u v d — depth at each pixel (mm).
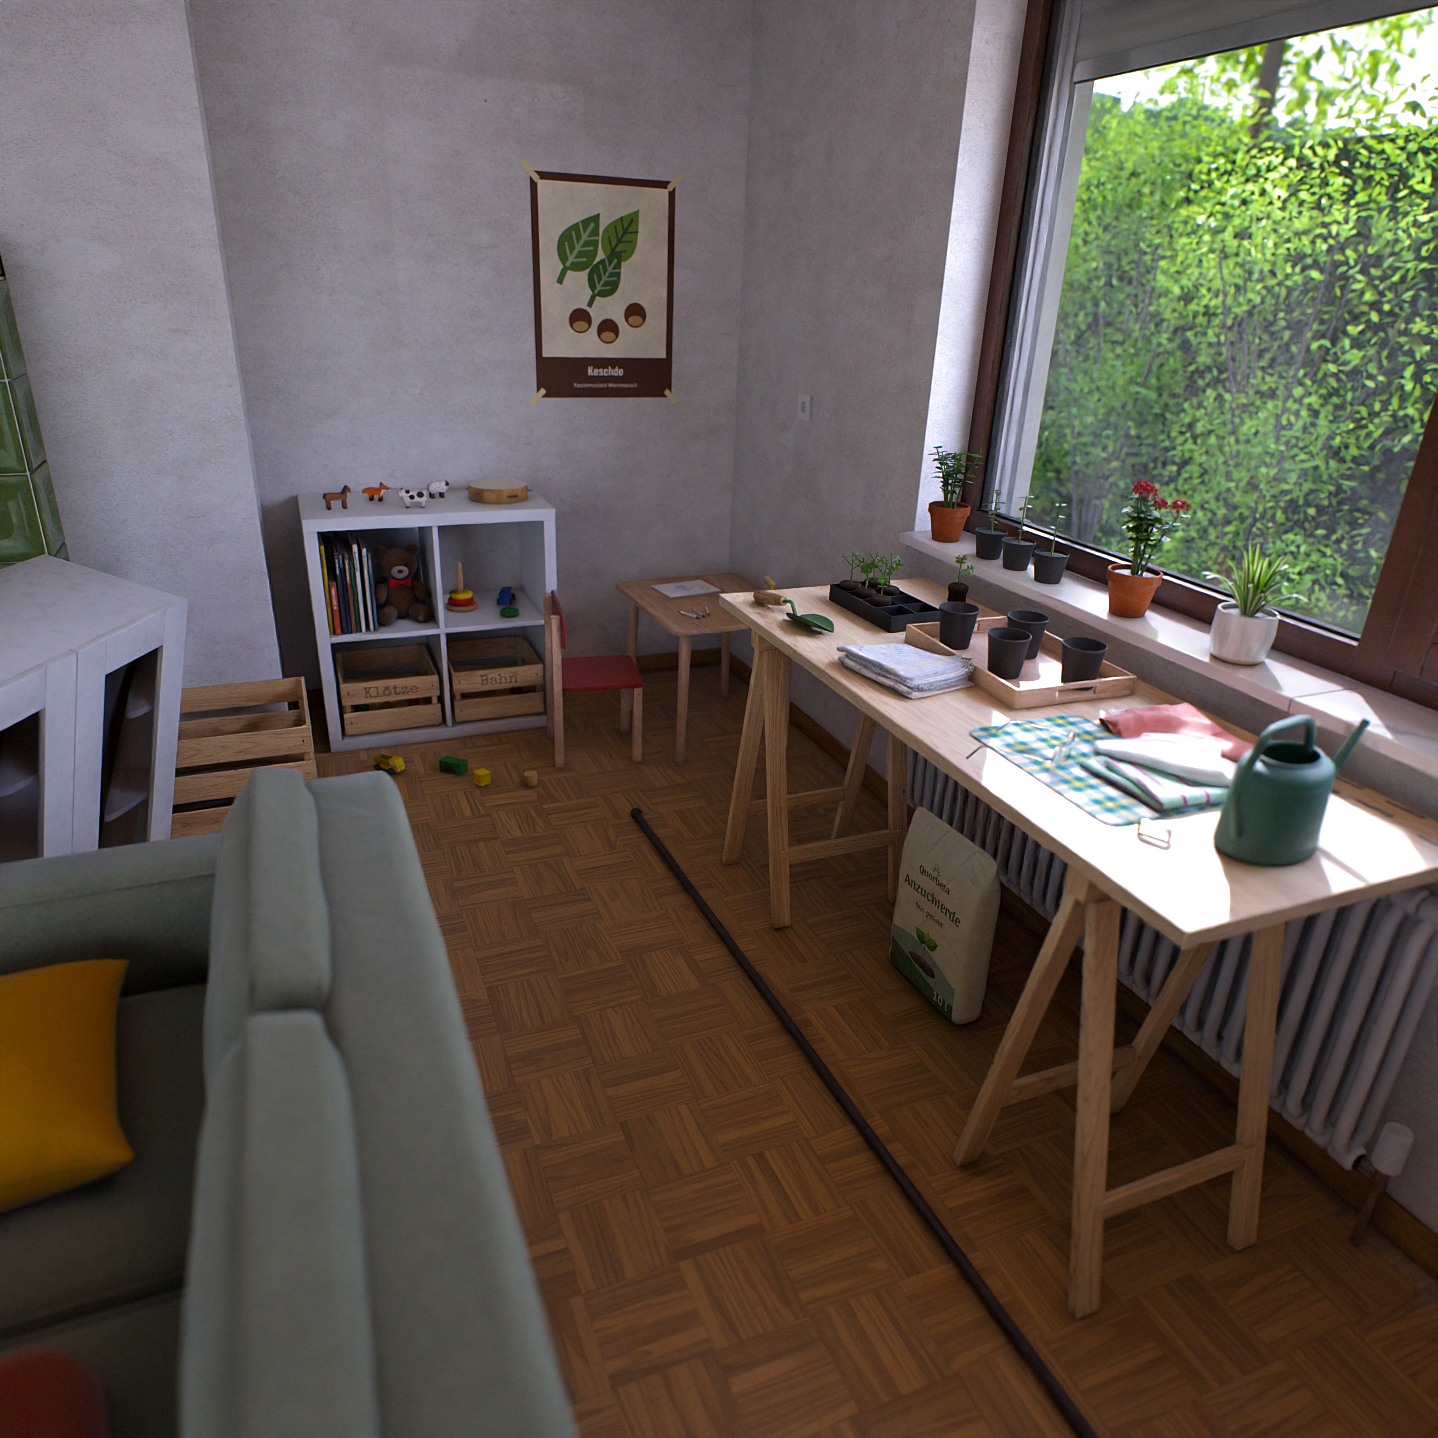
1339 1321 1603
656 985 2298
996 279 2595
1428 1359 1550
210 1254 790
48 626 2090
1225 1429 1443
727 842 2733
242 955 1120
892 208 2739
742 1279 1630
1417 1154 1689
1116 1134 1942
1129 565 2181
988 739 1748
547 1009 2208
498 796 3093
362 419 3342
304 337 3187
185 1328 766
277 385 3209
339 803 1500
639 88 3279
